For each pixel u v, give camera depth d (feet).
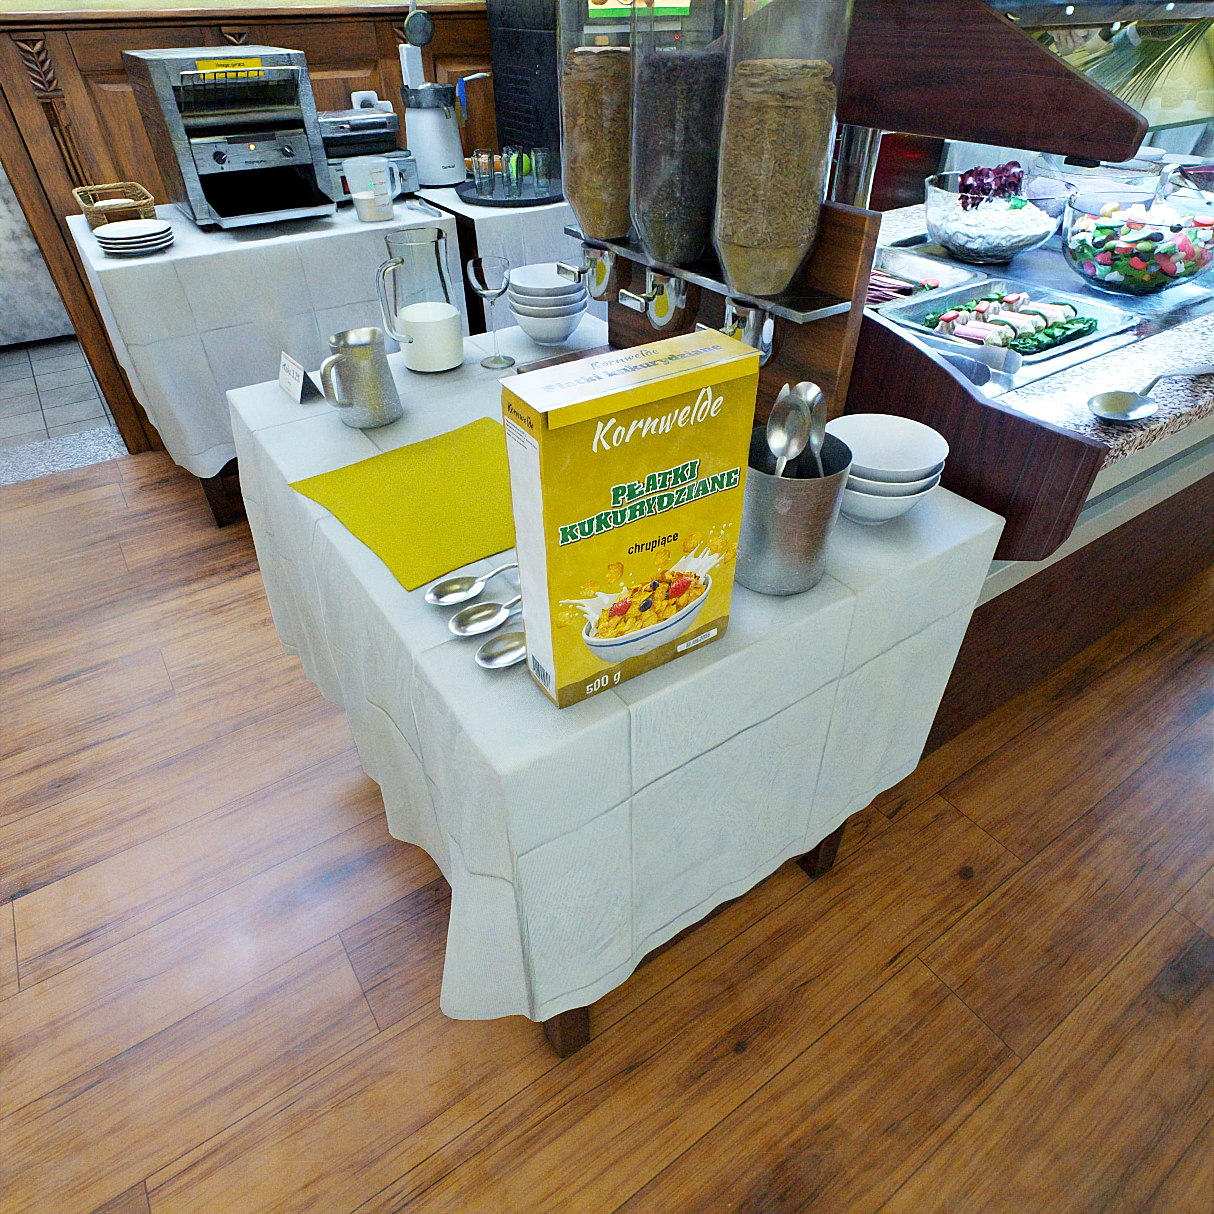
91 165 7.170
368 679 2.899
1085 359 3.370
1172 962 4.101
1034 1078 3.671
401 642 2.461
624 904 2.747
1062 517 2.888
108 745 5.344
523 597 2.115
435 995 3.996
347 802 4.952
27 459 8.645
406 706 2.633
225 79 5.916
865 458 3.012
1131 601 5.650
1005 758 5.192
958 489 3.218
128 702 5.667
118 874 4.560
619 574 2.018
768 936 4.231
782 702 2.685
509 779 2.048
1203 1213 3.263
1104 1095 3.613
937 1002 3.949
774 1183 3.357
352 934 4.258
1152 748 5.250
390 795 3.363
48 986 4.048
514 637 2.412
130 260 5.956
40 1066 3.746
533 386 1.718
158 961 4.148
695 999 3.970
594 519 1.867
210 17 7.034
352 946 4.205
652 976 4.064
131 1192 3.349
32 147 6.882
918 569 2.769
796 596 2.605
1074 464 2.780
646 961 3.779
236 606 6.544
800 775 3.088
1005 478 3.024
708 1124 3.533
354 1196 3.332
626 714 2.201
